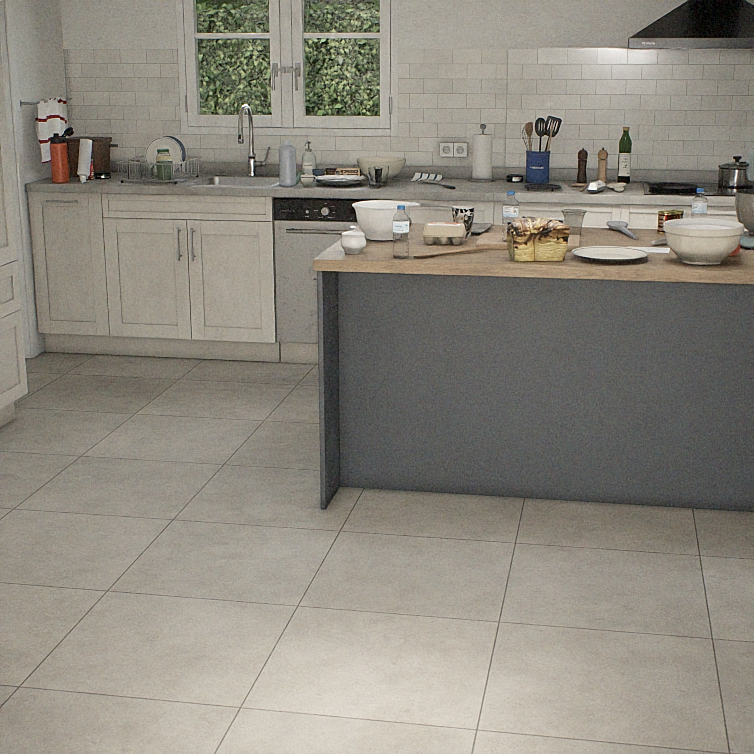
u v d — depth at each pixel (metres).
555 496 4.629
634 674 3.371
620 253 4.342
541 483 4.626
